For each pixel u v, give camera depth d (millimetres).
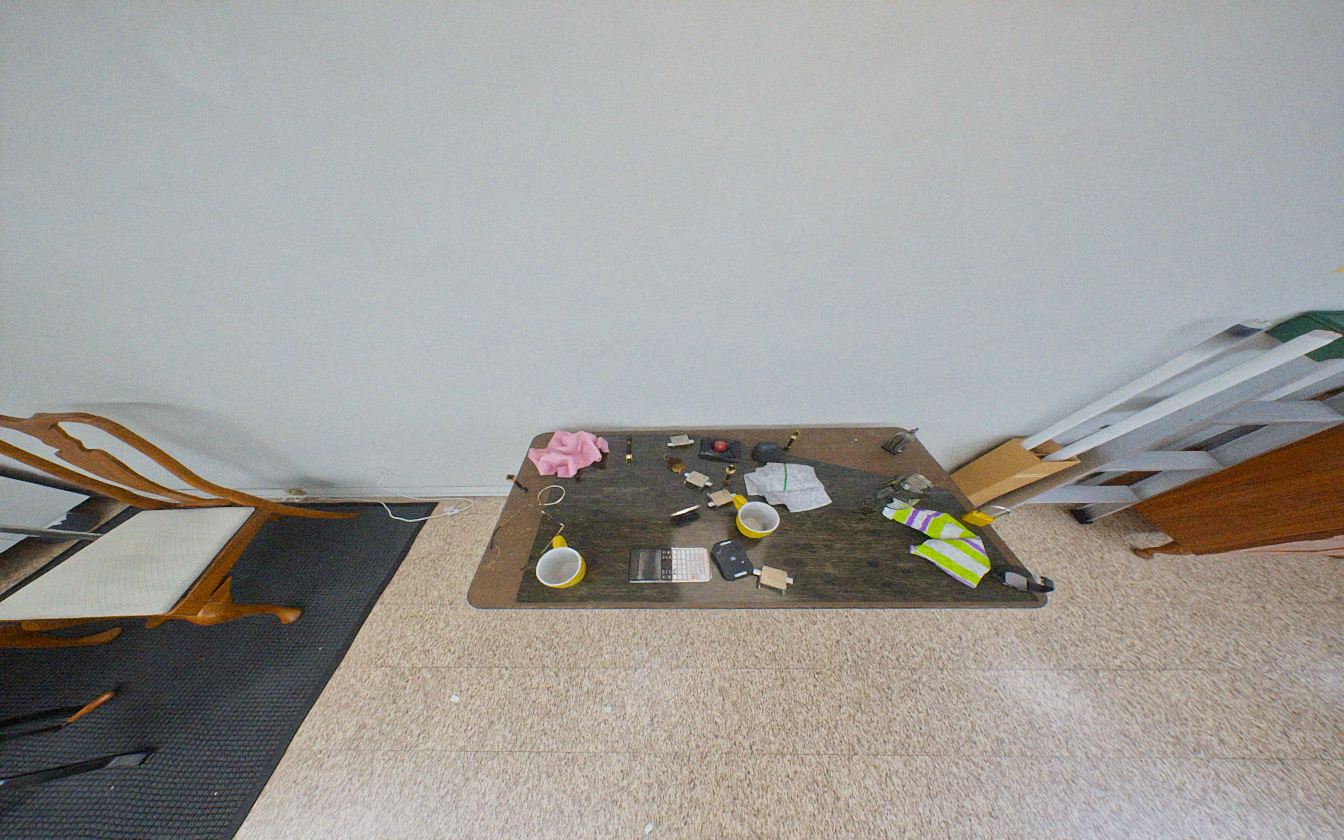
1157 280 659
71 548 1501
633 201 538
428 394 981
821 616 1211
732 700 1038
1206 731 956
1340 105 439
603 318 741
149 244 598
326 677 1108
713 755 947
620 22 379
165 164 495
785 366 876
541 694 1062
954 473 1385
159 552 1046
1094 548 1375
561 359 853
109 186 520
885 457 960
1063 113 446
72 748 992
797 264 631
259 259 623
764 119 451
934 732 970
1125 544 1384
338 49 397
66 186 520
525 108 442
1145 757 921
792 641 1154
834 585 694
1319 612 1176
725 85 423
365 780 929
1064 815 847
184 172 504
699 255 616
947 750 942
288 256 618
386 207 546
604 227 573
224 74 415
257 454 1318
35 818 889
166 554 1041
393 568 1388
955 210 549
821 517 817
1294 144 474
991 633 1155
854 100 435
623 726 999
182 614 963
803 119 451
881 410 1052
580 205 543
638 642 1164
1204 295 689
